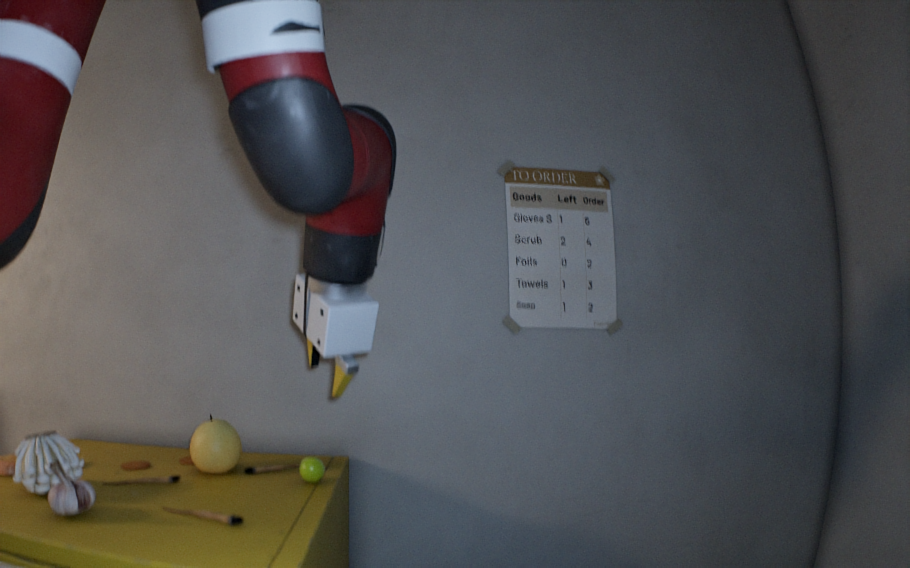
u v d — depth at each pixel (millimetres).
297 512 531
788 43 672
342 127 303
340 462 767
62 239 874
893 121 480
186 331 847
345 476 756
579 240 759
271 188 329
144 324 856
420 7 774
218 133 828
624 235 751
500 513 794
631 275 753
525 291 775
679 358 746
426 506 809
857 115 565
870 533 568
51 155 315
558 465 780
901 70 429
